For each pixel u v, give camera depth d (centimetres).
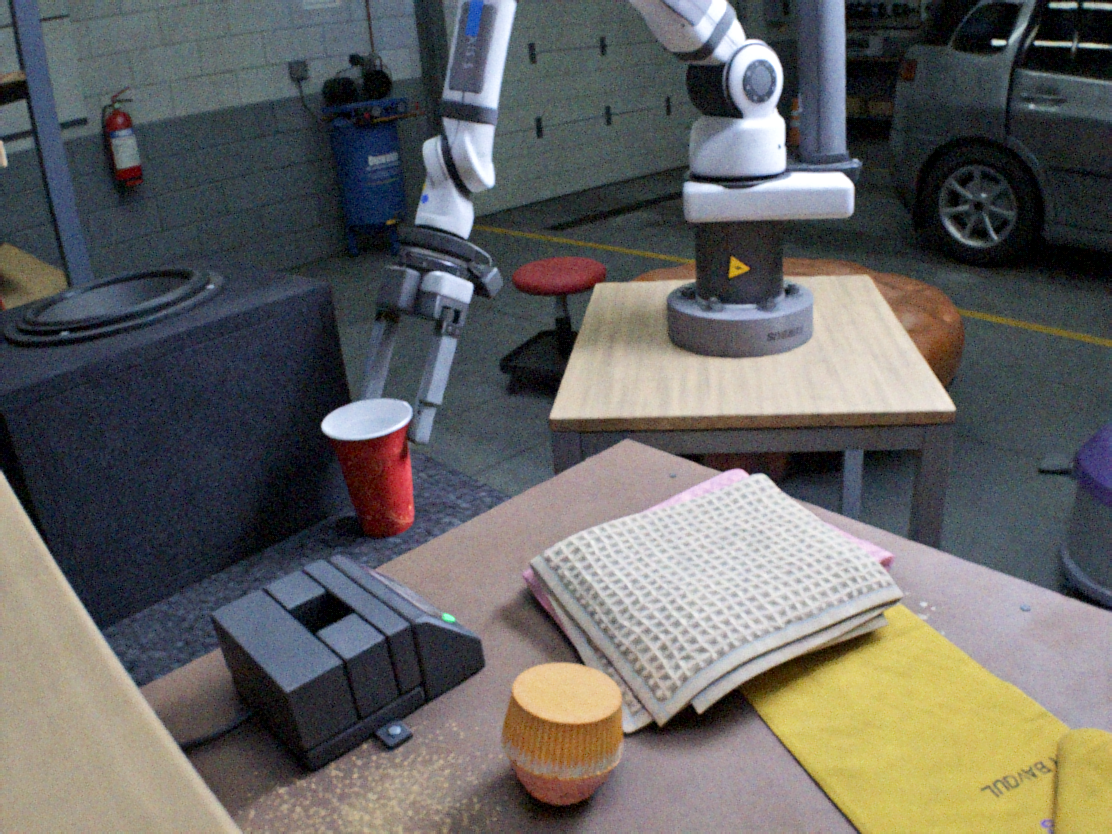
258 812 43.0
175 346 68.3
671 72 714.4
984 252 414.5
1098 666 47.1
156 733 11.5
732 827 40.4
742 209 91.7
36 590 15.0
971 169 406.0
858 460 130.2
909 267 427.2
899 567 58.6
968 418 269.0
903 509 224.2
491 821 42.0
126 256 459.6
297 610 50.2
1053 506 217.6
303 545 79.1
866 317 105.1
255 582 74.0
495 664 53.2
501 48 75.7
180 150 465.6
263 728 49.0
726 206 91.7
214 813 10.2
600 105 668.8
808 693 48.1
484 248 528.8
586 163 673.9
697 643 48.1
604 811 42.1
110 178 442.2
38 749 11.2
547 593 56.4
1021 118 375.7
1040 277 399.8
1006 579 55.9
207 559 74.6
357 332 398.5
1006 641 50.3
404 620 48.2
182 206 475.0
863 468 246.0
